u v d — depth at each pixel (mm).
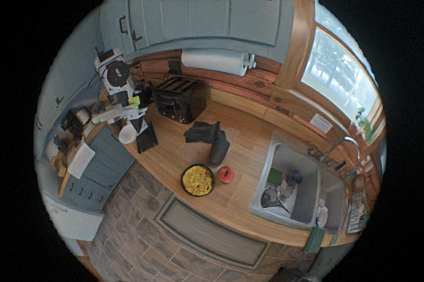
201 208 361
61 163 290
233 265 653
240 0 74
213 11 120
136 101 258
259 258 669
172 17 152
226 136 551
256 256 696
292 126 533
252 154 493
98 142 725
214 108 691
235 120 625
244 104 631
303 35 161
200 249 803
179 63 626
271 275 438
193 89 489
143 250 702
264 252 711
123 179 1256
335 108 302
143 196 1148
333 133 352
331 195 388
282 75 374
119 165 1081
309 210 322
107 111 187
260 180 415
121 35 230
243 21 121
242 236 885
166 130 585
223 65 331
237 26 137
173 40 227
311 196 368
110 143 879
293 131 551
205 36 189
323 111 331
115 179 1056
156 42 245
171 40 228
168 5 112
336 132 332
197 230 947
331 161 377
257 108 600
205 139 523
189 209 1092
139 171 1352
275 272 456
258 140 540
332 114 333
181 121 560
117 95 216
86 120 674
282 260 566
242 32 146
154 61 723
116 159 1015
